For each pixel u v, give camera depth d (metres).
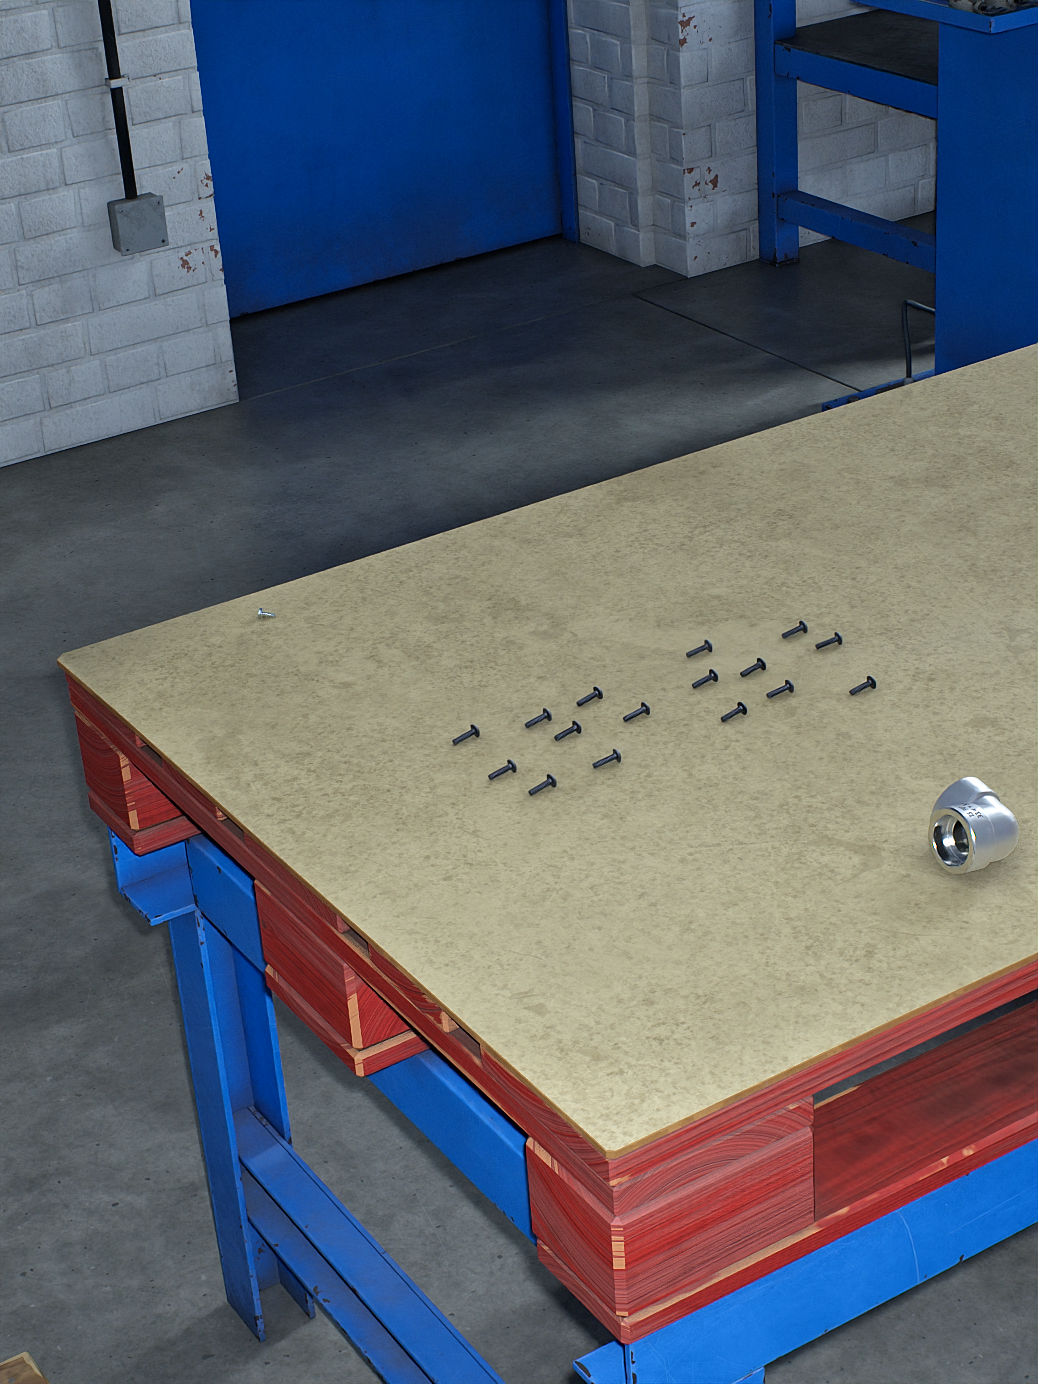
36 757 3.330
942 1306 2.268
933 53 4.573
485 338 4.696
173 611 3.710
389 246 5.003
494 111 5.019
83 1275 2.388
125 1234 2.437
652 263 5.022
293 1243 2.187
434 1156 2.513
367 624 2.006
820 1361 2.216
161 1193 2.490
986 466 2.207
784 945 1.554
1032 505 2.125
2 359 4.203
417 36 4.862
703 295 4.831
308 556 3.855
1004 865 1.620
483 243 5.122
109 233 4.224
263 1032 2.173
